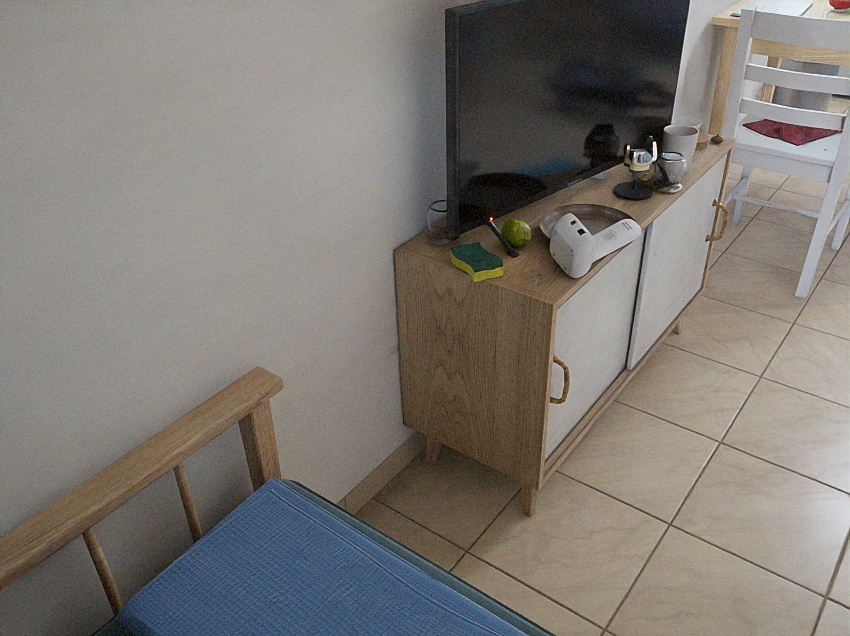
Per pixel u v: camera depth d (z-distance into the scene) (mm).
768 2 2803
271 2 1152
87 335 1076
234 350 1322
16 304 978
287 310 1400
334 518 1238
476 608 1091
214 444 1356
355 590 1113
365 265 1548
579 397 1776
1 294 958
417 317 1652
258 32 1150
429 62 1508
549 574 1656
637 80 1727
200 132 1122
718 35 2869
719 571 1650
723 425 2035
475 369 1616
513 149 1541
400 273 1622
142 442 1220
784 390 2148
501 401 1612
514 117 1505
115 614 1200
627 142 1801
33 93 912
